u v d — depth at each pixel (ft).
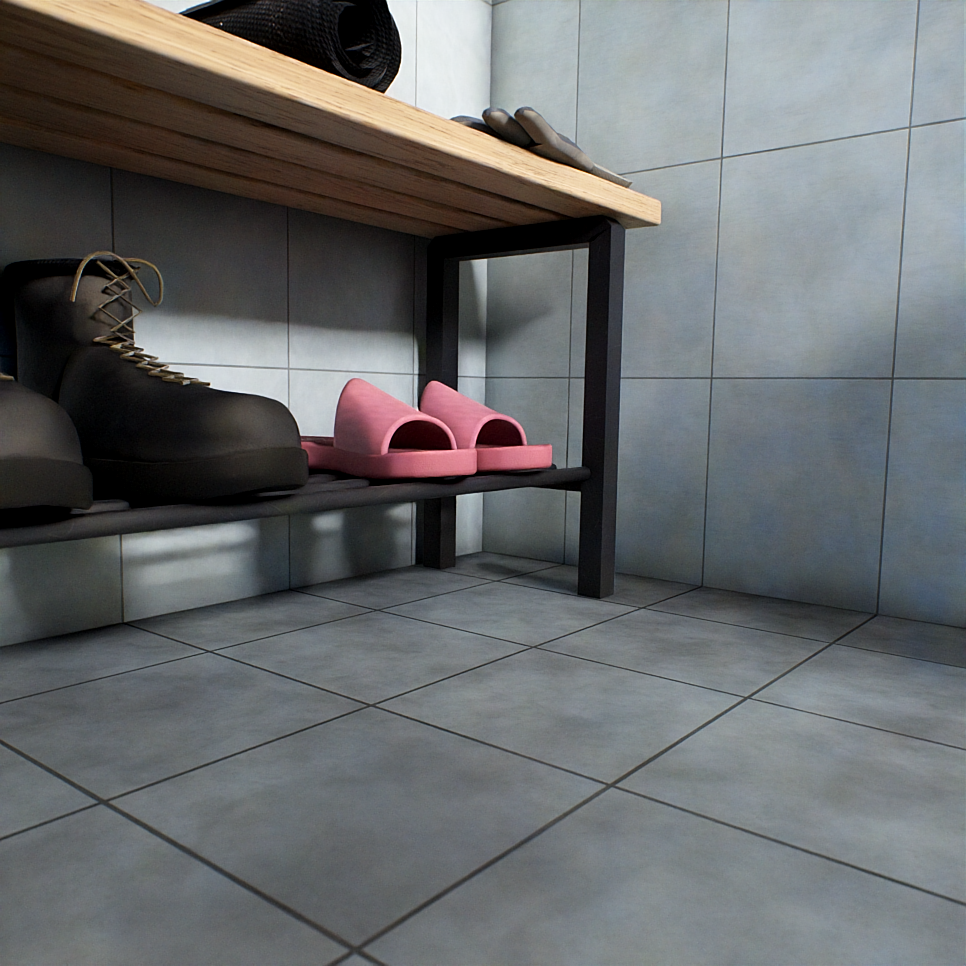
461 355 3.954
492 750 1.838
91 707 2.044
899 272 2.960
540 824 1.525
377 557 3.642
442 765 1.760
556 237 3.246
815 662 2.503
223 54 1.823
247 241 3.031
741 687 2.273
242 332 3.044
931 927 1.250
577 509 3.829
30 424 1.589
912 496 2.983
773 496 3.283
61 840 1.443
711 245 3.365
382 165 2.529
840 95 3.038
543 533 3.952
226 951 1.166
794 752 1.860
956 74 2.817
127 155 2.467
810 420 3.178
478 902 1.288
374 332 3.528
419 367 3.747
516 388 3.989
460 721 1.998
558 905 1.284
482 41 3.896
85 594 2.682
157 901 1.276
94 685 2.195
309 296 3.259
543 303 3.865
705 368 3.415
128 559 2.782
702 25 3.328
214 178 2.712
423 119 2.291
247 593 3.148
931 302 2.906
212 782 1.665
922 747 1.901
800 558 3.236
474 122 2.509
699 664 2.463
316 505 2.222
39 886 1.310
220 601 3.062
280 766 1.741
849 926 1.248
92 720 1.964
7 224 2.427
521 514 4.022
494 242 3.425
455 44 3.762
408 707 2.081
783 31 3.143
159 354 2.809
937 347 2.904
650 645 2.642
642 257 3.550
